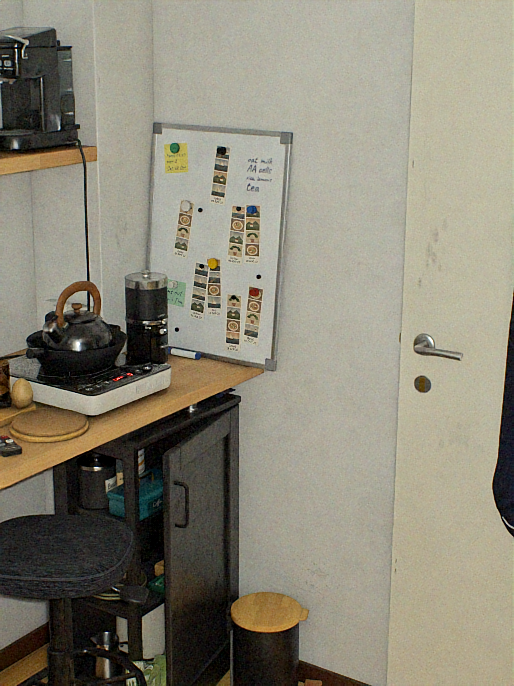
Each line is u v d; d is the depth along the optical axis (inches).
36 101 112.04
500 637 108.79
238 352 120.13
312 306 117.09
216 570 124.20
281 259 115.76
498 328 101.72
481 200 99.77
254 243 117.40
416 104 100.66
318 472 121.30
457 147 99.73
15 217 121.55
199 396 112.81
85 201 114.98
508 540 106.03
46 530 103.87
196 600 120.18
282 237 115.38
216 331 121.36
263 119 115.36
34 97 112.07
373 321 113.52
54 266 123.28
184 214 121.81
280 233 115.45
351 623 123.32
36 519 106.20
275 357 117.68
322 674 126.40
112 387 104.88
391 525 117.70
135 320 117.98
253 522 127.74
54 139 112.56
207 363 120.61
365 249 112.22
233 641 123.45
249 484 126.85
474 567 108.42
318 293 116.34
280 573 127.22
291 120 113.60
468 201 100.37
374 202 110.53
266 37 113.07
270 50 113.15
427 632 112.64
